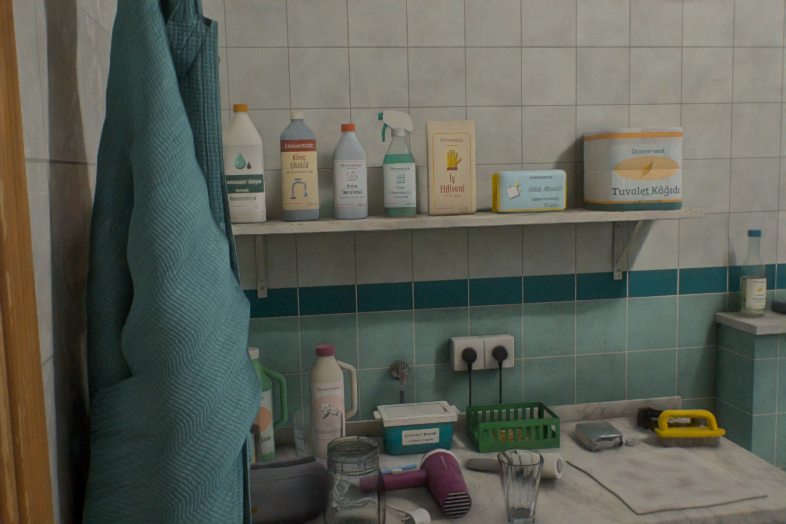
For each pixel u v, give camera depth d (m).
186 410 0.603
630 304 2.110
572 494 1.589
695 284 2.135
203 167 0.681
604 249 2.080
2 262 0.461
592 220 1.831
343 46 1.910
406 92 1.948
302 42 1.893
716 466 1.703
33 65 0.576
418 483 1.582
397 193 1.829
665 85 2.057
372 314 1.997
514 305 2.056
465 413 2.000
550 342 2.084
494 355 2.000
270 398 1.793
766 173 2.132
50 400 0.581
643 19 2.027
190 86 0.673
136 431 0.606
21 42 0.549
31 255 0.505
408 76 1.944
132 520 0.603
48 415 0.574
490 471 1.722
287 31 1.885
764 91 2.104
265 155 1.909
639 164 1.839
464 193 1.874
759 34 2.084
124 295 0.634
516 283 2.050
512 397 2.084
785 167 2.139
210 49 0.671
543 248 2.052
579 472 1.703
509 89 1.990
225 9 1.856
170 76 0.628
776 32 2.091
